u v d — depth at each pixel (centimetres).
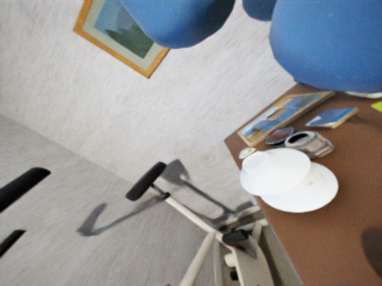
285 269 61.7
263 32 55.4
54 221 60.0
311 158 23.2
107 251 61.2
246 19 54.4
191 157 85.9
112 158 95.4
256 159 19.8
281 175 15.8
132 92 73.4
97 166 98.6
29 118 90.5
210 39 58.8
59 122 88.5
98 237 63.7
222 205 100.0
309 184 15.9
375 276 10.6
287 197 16.8
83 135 90.3
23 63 75.0
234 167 84.6
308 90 44.2
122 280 56.0
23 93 83.0
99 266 55.7
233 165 84.1
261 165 17.5
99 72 71.3
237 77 63.5
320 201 15.2
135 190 51.7
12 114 91.1
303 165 15.4
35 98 83.4
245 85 64.5
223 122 73.5
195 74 65.4
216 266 82.5
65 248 54.8
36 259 48.5
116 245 64.9
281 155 18.1
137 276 59.6
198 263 43.7
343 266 12.1
